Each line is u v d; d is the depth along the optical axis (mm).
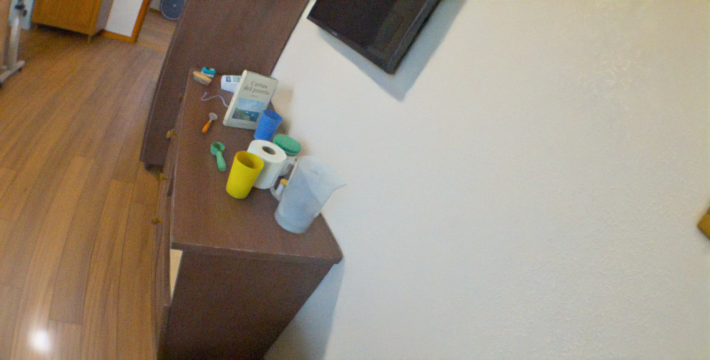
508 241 466
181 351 827
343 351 729
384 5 753
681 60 248
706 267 201
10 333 533
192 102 1015
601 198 353
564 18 421
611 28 347
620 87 339
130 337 879
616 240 323
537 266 416
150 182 1569
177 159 730
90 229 1099
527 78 480
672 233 254
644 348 246
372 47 759
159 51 3172
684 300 218
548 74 446
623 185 327
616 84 344
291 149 897
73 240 998
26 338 574
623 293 297
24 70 1452
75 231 1034
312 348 836
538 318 392
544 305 391
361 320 703
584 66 391
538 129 454
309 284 824
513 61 506
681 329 209
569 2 411
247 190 745
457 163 580
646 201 294
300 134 1144
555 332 364
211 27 1286
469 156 560
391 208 701
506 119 507
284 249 694
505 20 527
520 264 440
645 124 304
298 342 900
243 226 680
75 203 1132
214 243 592
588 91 384
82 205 1154
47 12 1847
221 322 792
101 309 880
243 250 624
